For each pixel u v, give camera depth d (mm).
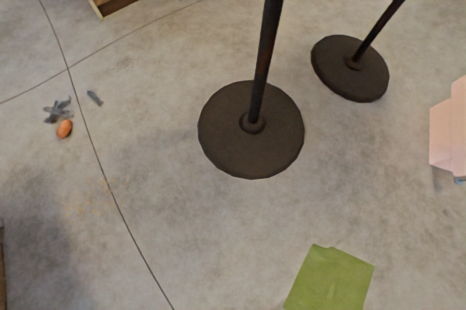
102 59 1135
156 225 831
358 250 775
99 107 1022
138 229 826
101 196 871
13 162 933
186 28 1189
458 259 751
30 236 813
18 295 741
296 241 800
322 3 1269
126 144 949
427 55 1109
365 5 1266
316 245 783
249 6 1252
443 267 742
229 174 893
